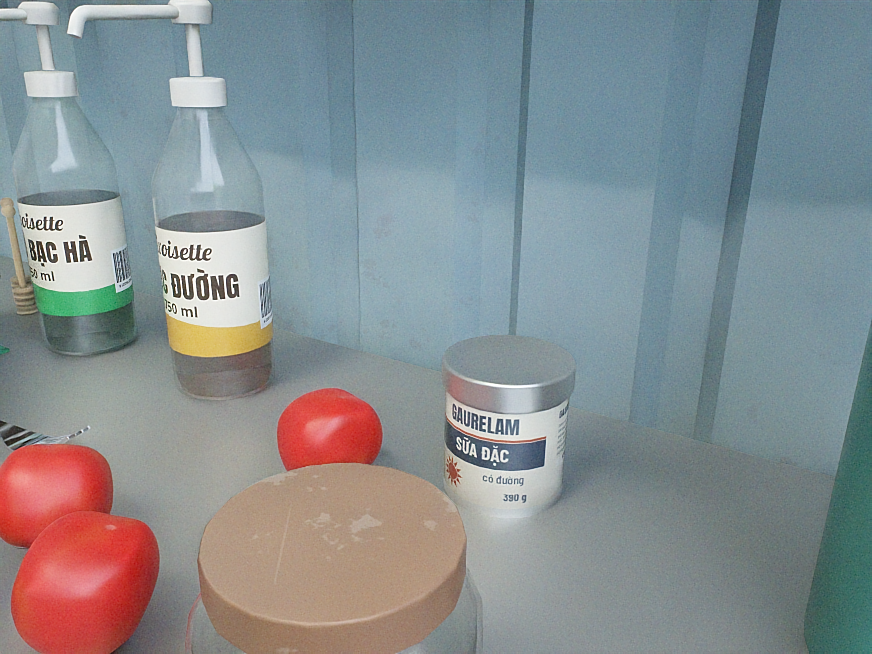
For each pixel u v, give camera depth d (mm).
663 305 641
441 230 723
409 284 763
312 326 857
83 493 379
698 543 418
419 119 700
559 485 452
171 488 464
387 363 653
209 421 548
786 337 579
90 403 574
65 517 336
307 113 777
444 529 234
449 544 227
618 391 670
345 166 791
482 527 429
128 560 324
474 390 414
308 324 859
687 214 614
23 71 1050
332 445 436
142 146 926
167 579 385
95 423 543
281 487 255
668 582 387
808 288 560
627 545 415
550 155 640
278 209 832
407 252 753
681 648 344
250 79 799
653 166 596
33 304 765
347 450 442
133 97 909
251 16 773
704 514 444
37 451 384
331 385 609
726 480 480
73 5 927
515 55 655
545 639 348
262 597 204
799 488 472
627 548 413
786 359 584
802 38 517
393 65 699
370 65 712
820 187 537
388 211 751
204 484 469
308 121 779
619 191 617
